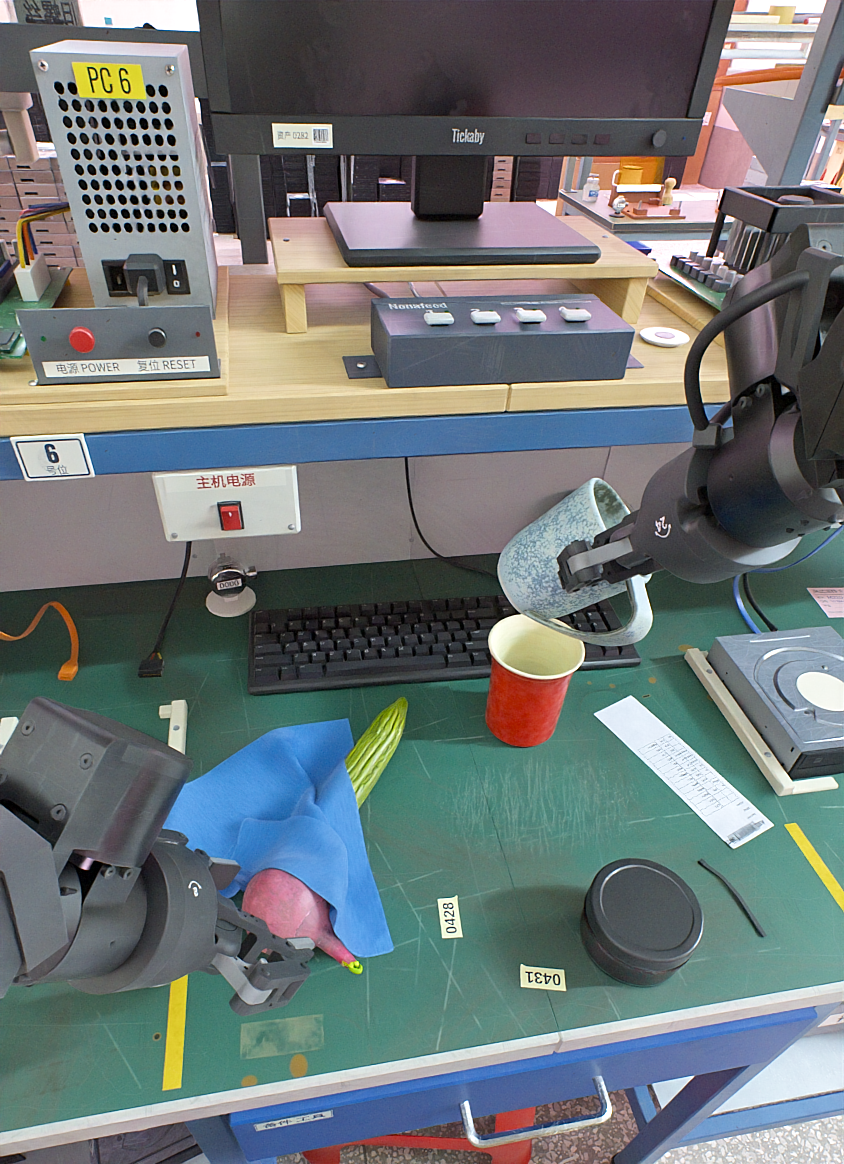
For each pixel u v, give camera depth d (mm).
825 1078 1026
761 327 313
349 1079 488
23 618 830
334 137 503
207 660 786
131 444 465
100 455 466
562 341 467
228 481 495
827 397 263
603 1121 583
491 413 494
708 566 373
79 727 283
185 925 350
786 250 298
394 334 449
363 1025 511
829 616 873
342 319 570
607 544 418
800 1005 550
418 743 707
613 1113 1162
